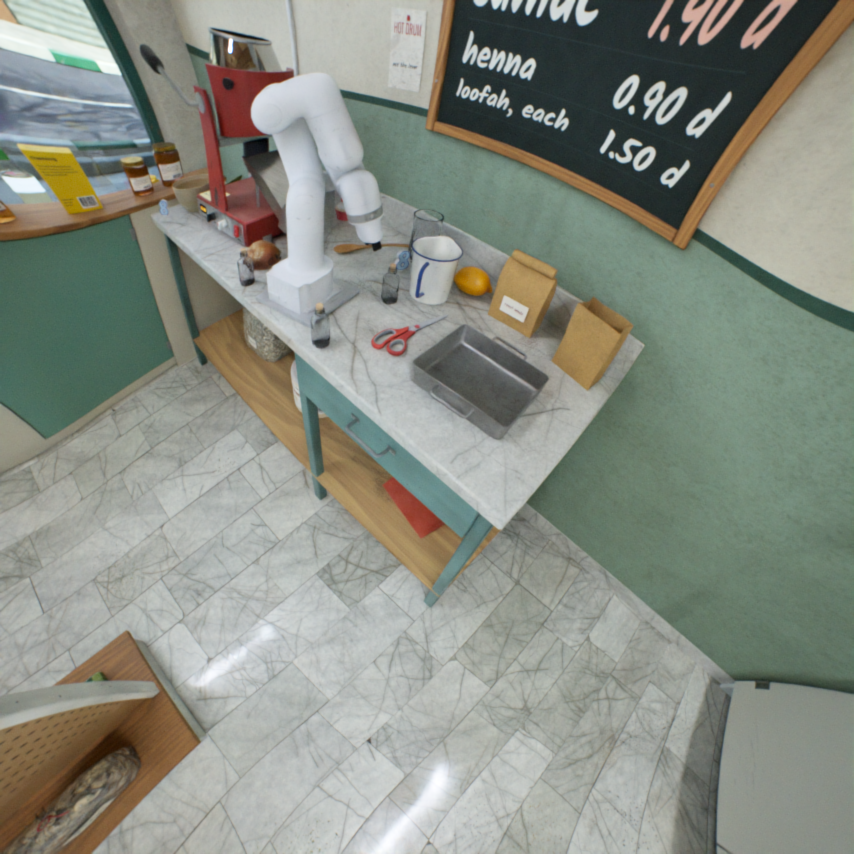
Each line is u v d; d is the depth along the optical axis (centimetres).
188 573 125.8
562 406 83.6
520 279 87.3
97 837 74.1
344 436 148.5
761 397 69.7
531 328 93.2
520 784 99.3
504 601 138.6
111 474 140.6
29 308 105.7
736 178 53.1
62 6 668.3
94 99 479.5
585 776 101.7
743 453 79.4
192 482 146.6
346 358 82.5
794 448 68.7
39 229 96.0
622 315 86.9
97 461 142.4
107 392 150.5
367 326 89.2
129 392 164.5
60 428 138.2
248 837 83.5
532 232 90.7
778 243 53.9
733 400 75.6
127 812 76.2
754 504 82.6
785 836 82.6
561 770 102.6
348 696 112.0
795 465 70.1
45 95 443.0
